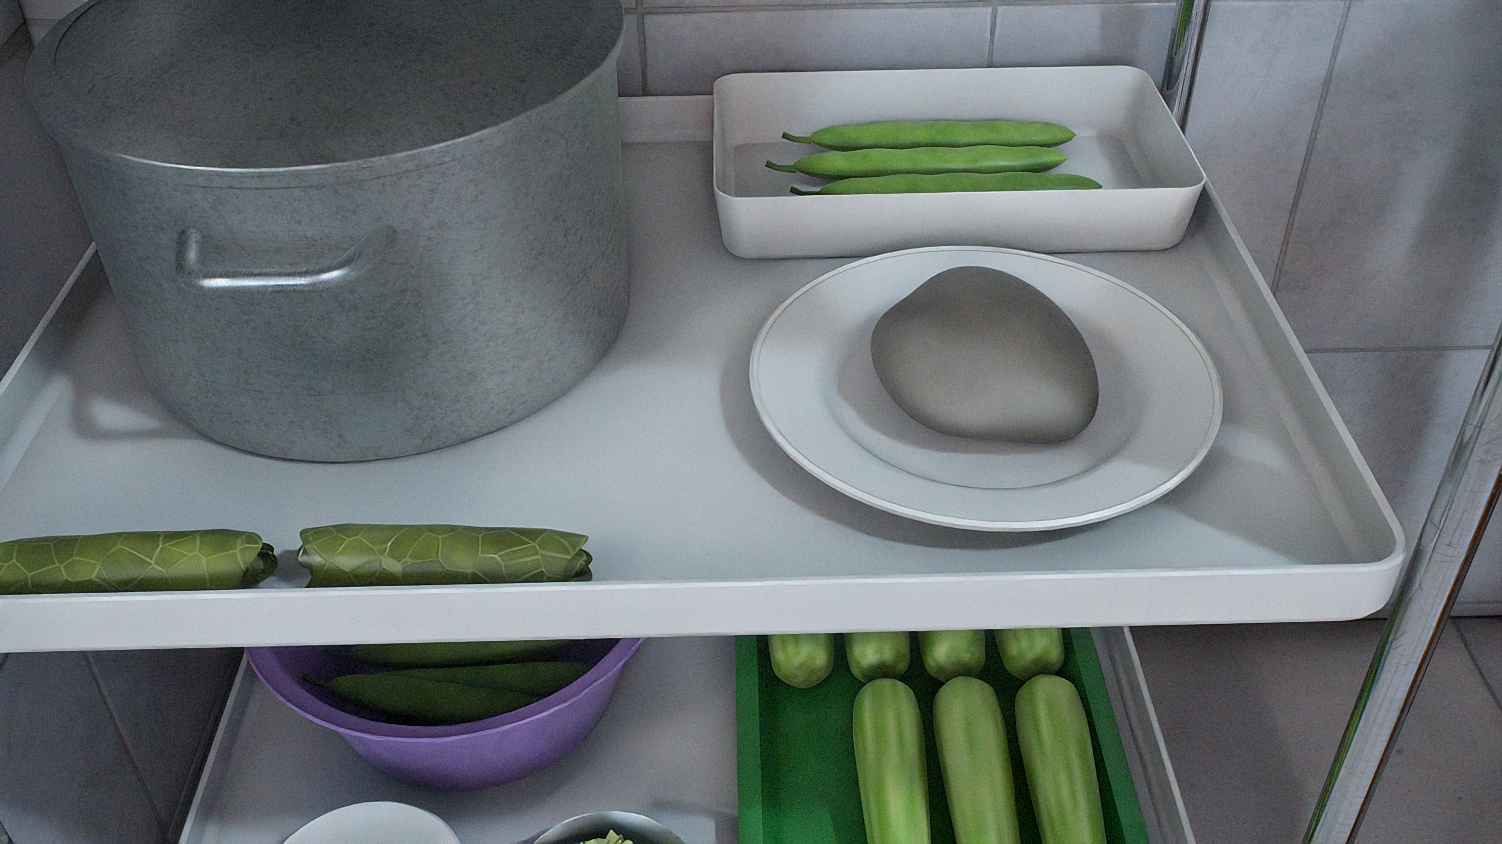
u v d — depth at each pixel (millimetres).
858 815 811
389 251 531
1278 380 624
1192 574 503
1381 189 883
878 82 796
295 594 500
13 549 517
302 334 547
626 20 806
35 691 789
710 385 632
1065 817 763
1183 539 551
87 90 534
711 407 620
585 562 517
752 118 806
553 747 818
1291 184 880
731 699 883
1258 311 649
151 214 526
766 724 849
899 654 862
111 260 569
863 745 808
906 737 803
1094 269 703
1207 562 540
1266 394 622
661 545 552
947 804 816
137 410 623
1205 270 701
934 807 814
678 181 778
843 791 824
